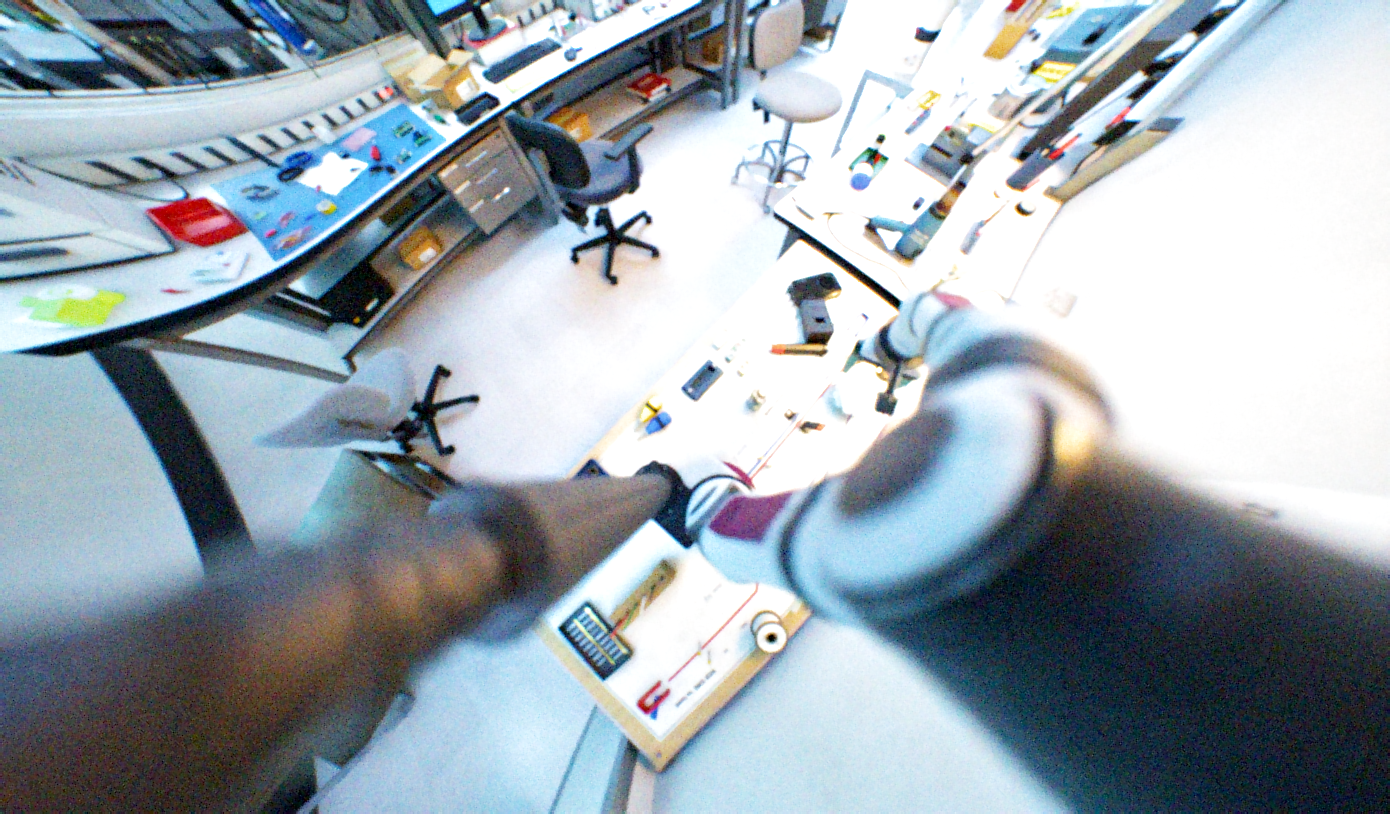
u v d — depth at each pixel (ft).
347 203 3.330
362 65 3.796
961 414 0.187
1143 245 1.593
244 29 3.696
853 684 1.167
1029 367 0.234
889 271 2.577
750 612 1.812
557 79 3.964
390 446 5.049
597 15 4.342
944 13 3.928
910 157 2.988
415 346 5.645
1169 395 0.989
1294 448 0.789
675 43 6.574
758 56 3.916
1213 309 1.121
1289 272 1.096
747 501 0.730
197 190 3.469
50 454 4.514
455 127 3.668
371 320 5.148
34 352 2.780
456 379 5.373
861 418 2.136
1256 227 1.295
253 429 5.292
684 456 1.526
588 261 5.964
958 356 0.323
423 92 3.910
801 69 7.987
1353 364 0.860
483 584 0.200
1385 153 1.281
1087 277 1.729
